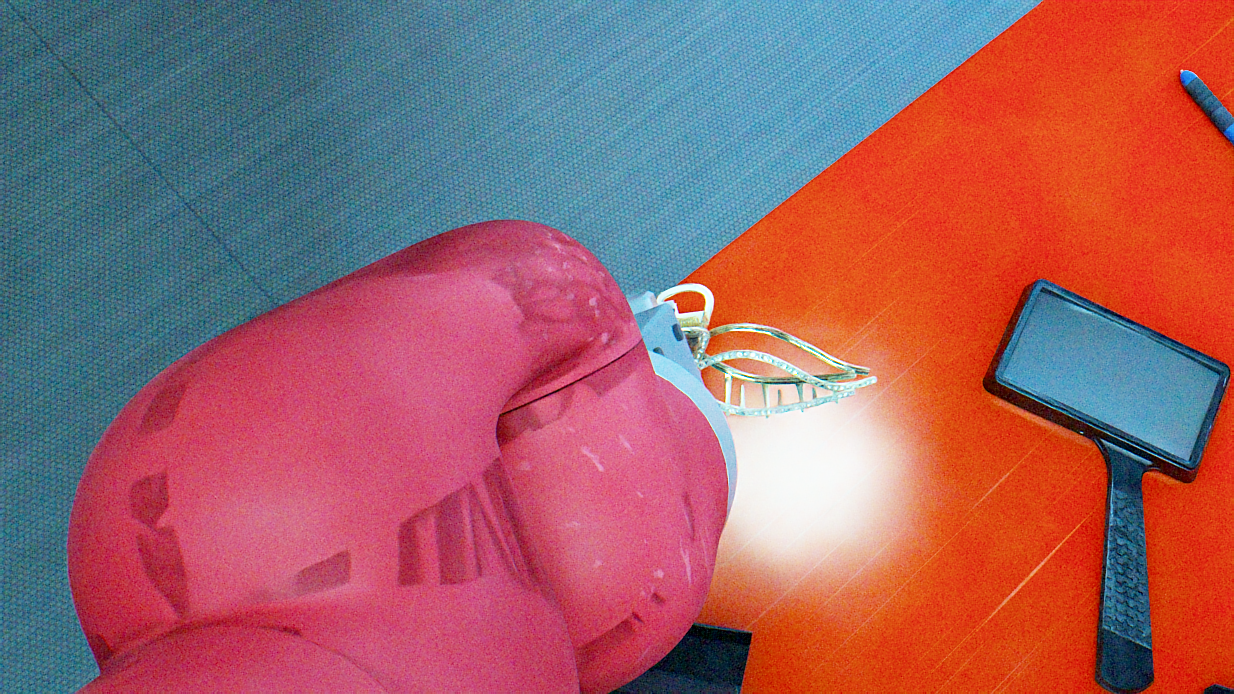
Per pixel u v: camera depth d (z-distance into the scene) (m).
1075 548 0.866
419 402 0.369
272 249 1.715
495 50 1.869
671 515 0.458
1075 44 0.998
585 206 1.817
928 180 0.936
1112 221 0.953
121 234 1.685
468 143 1.815
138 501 0.340
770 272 0.890
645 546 0.447
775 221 0.903
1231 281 0.956
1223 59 1.020
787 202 0.910
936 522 0.854
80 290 1.652
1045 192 0.951
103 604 0.343
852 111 1.946
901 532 0.847
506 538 0.377
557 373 0.447
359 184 1.766
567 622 0.437
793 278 0.892
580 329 0.448
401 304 0.391
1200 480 0.899
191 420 0.347
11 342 1.616
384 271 0.416
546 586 0.388
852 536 0.841
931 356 0.892
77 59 1.750
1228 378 0.914
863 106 1.952
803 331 0.880
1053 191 0.952
